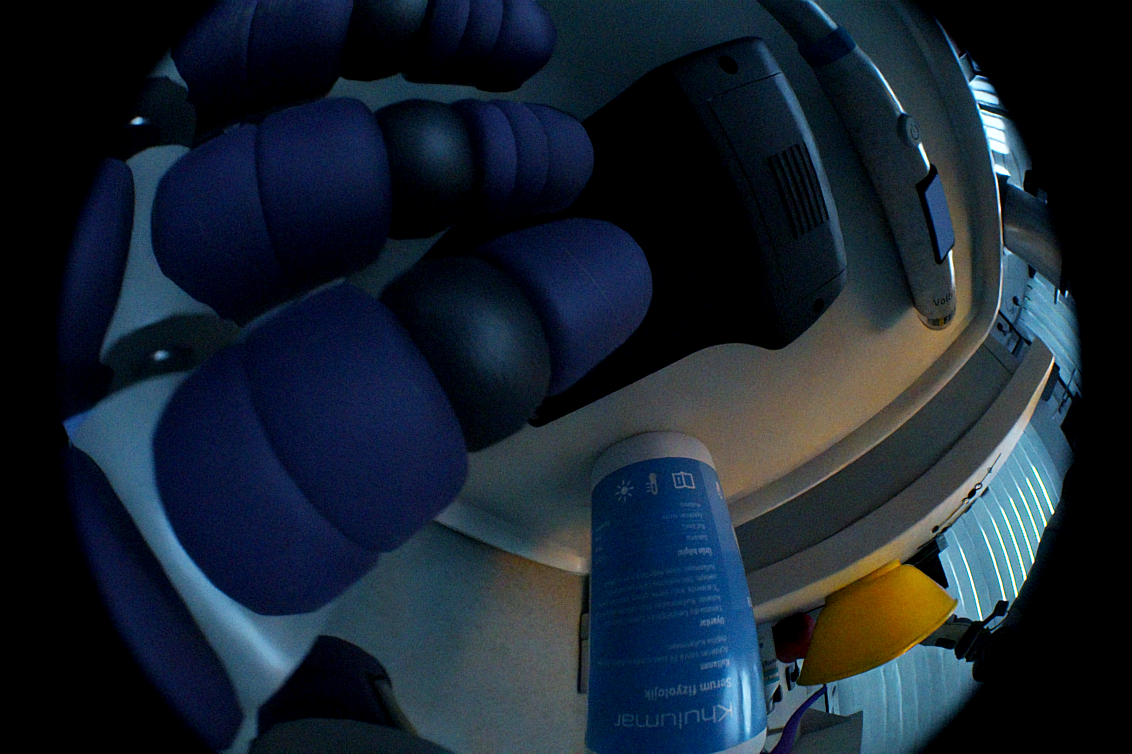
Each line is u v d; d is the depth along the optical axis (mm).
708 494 109
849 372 109
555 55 53
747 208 50
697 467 118
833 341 100
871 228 68
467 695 140
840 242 52
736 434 138
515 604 224
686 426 135
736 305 72
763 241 54
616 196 66
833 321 95
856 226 70
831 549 135
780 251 55
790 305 62
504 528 206
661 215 66
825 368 109
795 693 427
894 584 134
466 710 130
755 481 164
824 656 144
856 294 86
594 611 92
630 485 117
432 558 202
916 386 100
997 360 63
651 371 99
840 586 176
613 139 55
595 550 112
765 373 114
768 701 194
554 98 61
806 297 61
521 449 151
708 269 70
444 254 78
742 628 66
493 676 164
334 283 74
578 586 283
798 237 52
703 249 66
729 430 136
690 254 70
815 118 51
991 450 54
